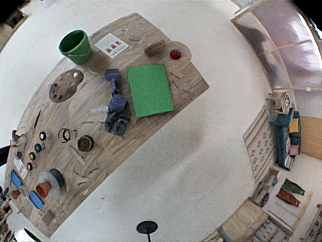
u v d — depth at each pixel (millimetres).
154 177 1622
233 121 1697
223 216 2286
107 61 538
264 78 1670
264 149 2106
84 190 699
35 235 1376
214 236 2415
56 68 450
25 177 546
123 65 569
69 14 571
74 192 685
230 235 1940
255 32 1010
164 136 1513
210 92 1495
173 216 1891
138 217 1744
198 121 1562
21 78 711
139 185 1604
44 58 789
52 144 577
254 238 1587
